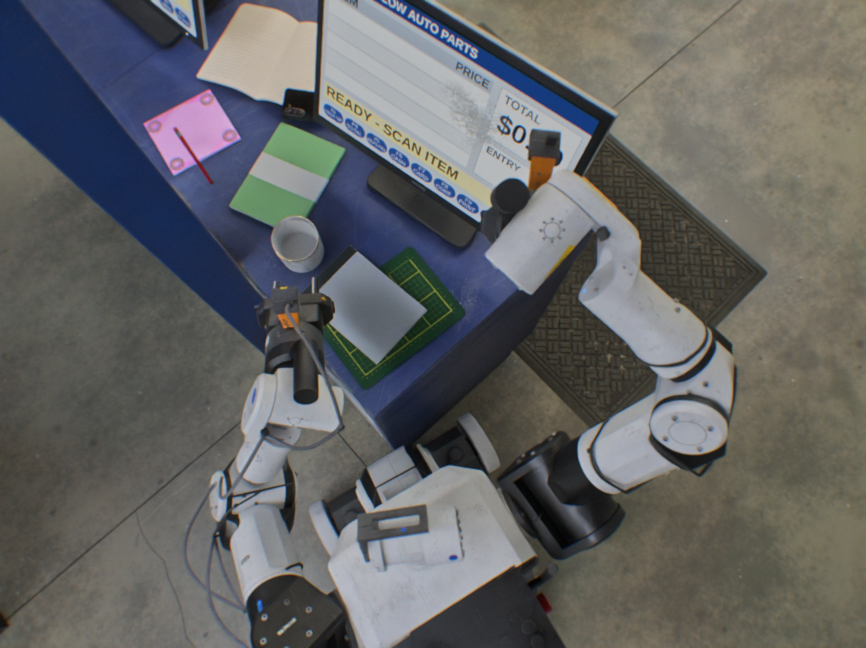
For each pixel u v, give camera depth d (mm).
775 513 2045
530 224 620
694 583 1982
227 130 1284
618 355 2192
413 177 1140
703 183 2393
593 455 806
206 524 2023
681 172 2406
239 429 2112
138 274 2269
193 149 1271
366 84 1053
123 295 2246
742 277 2276
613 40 2581
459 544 749
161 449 2091
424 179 1126
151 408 2130
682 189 2385
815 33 2602
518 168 980
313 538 2014
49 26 1364
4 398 2135
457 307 1180
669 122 2470
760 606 1963
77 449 2088
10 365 2169
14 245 2299
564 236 617
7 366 2168
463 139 1007
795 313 2245
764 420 2133
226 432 2109
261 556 922
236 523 977
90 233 2315
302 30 1345
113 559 1990
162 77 1327
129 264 2280
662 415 666
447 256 1213
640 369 2178
